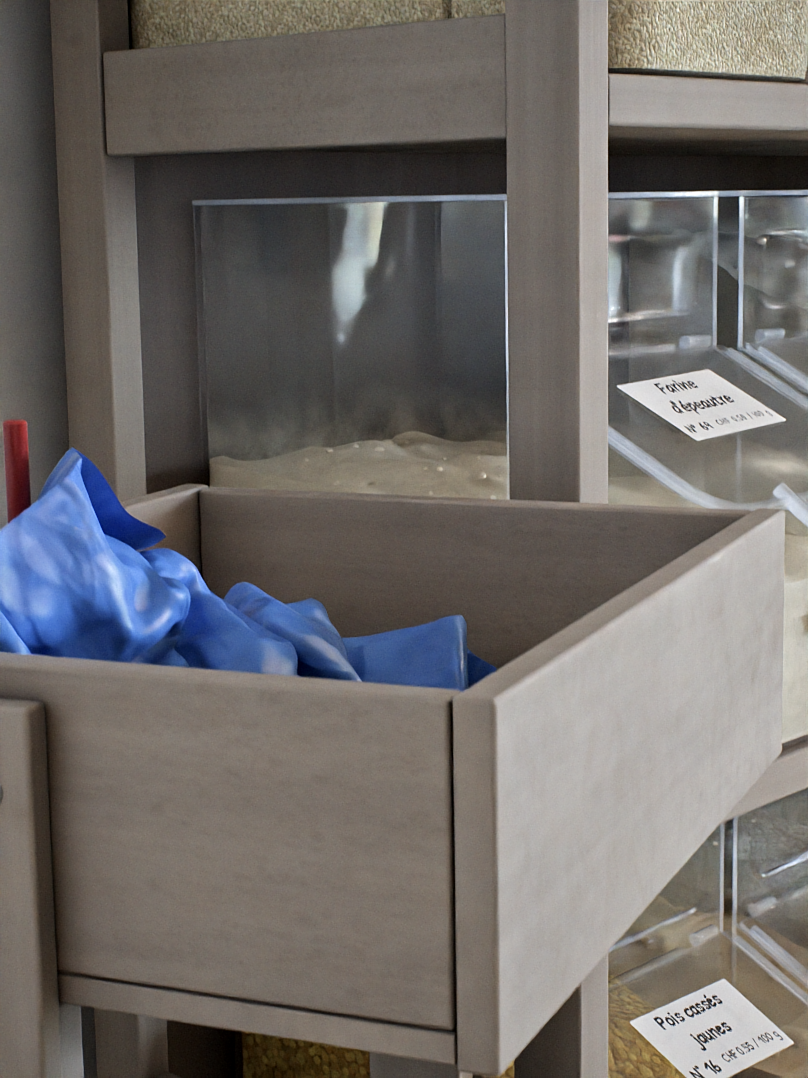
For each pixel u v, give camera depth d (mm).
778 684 928
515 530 962
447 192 1481
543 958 631
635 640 708
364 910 607
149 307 1287
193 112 1146
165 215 1289
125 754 631
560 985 648
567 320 981
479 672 900
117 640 737
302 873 613
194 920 631
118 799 635
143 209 1276
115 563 735
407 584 989
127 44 1207
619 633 690
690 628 777
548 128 974
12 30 1236
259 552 1018
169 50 1153
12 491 792
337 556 1001
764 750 907
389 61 1041
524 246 993
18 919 642
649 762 733
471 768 586
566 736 642
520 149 987
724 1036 1240
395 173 1439
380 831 601
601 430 999
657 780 744
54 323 1281
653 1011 1237
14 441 789
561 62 963
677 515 930
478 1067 600
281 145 1102
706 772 811
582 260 975
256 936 623
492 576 971
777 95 1087
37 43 1250
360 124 1060
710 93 1042
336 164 1396
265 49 1101
